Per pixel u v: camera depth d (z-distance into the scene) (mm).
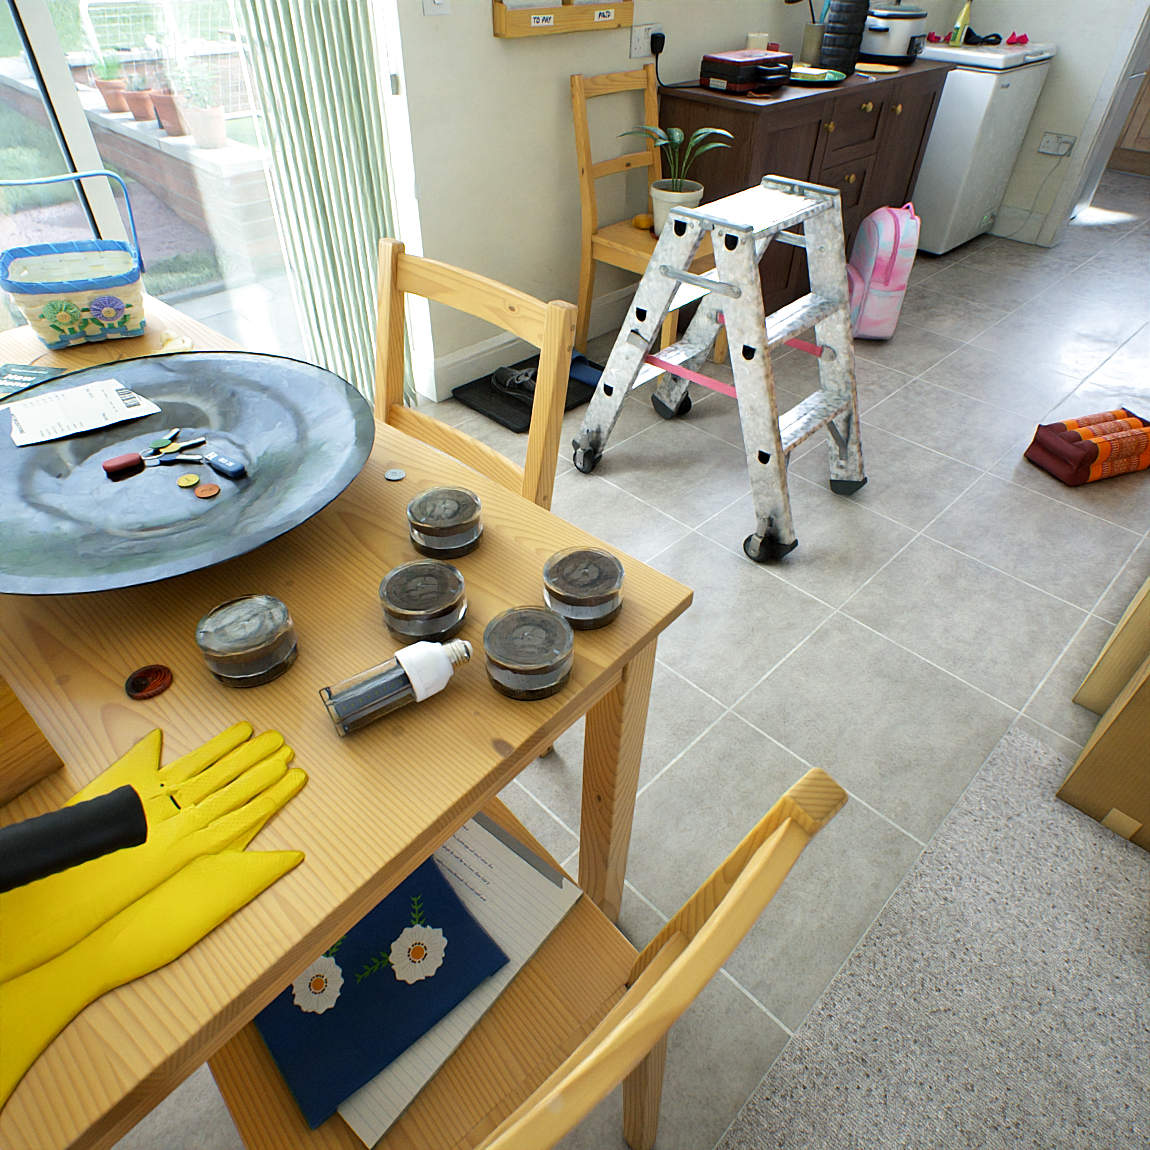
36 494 830
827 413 1996
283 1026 716
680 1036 1144
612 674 724
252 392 983
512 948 788
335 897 539
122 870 542
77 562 717
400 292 1175
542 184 2488
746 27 2813
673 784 1474
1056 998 1194
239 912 530
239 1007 497
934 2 3636
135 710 660
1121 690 1563
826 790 437
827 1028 1156
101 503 831
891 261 2822
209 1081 1089
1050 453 2317
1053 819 1432
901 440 2462
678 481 2260
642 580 801
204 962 505
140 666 698
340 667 702
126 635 727
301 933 520
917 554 2022
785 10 2919
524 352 2772
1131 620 1485
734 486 2246
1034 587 1931
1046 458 2321
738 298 1696
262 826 579
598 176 2507
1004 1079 1109
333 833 576
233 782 603
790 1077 1106
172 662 703
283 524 751
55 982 490
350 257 2098
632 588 791
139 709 661
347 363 2346
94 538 772
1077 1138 1057
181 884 539
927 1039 1147
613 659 716
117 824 415
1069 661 1740
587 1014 751
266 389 984
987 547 2051
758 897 404
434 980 759
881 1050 1135
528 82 2270
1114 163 5167
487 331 2622
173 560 708
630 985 765
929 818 1429
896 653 1748
